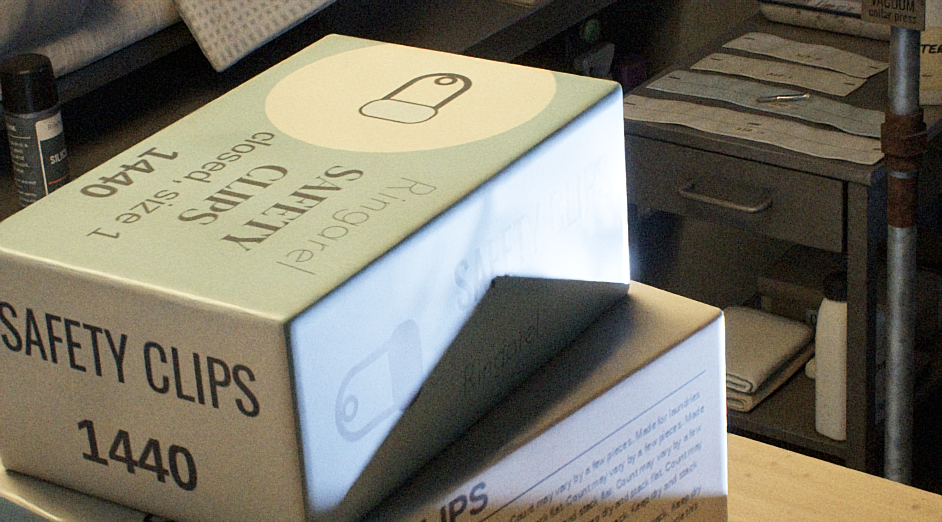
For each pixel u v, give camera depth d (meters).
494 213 0.411
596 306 0.451
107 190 0.413
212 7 3.037
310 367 0.371
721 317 0.454
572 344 0.445
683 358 0.447
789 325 3.396
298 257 0.383
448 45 3.340
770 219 3.082
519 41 3.398
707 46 3.381
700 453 0.460
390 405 0.393
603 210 0.445
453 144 0.421
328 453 0.380
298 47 3.372
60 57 2.902
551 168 0.425
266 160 0.420
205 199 0.406
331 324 0.374
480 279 0.410
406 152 0.419
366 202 0.401
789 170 3.033
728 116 3.140
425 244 0.393
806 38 3.384
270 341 0.366
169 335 0.378
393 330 0.390
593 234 0.444
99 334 0.387
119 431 0.394
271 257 0.384
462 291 0.406
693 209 3.153
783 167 3.040
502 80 0.447
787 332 3.376
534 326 0.431
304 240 0.389
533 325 0.430
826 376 3.174
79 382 0.394
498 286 0.416
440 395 0.406
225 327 0.370
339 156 0.420
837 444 3.200
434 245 0.396
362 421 0.387
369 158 0.418
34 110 2.711
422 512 0.398
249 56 3.345
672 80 3.268
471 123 0.429
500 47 3.362
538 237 0.425
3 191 2.975
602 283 0.451
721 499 0.471
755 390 3.276
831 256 3.526
